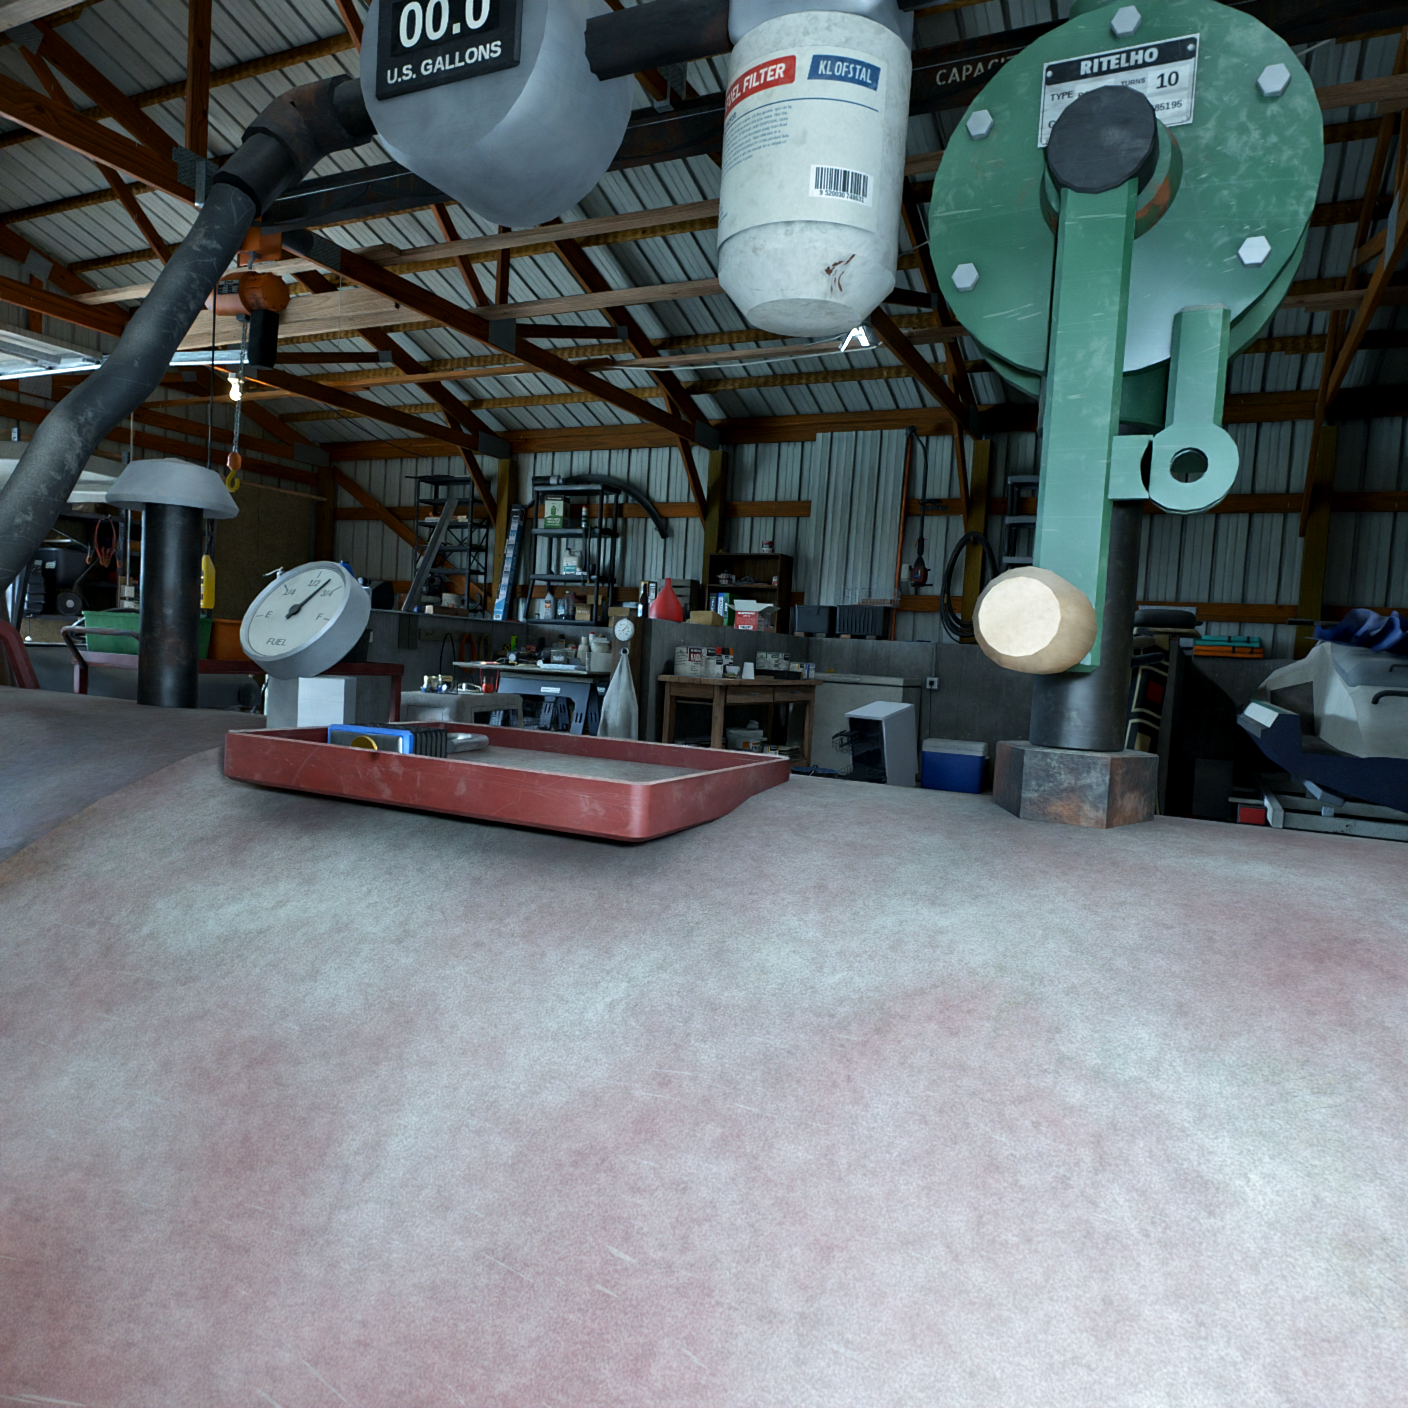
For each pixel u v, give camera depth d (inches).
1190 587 306.51
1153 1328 9.29
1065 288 15.57
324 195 166.95
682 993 13.62
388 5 22.98
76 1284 12.70
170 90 259.22
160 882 18.12
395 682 177.53
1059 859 15.68
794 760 293.40
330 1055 14.00
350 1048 14.03
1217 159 15.88
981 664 319.04
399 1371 10.83
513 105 21.72
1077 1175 10.53
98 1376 11.89
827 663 341.63
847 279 19.34
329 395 329.16
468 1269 11.35
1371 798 142.43
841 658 339.40
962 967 13.22
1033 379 19.28
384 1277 11.55
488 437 401.98
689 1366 10.07
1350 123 205.00
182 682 30.33
